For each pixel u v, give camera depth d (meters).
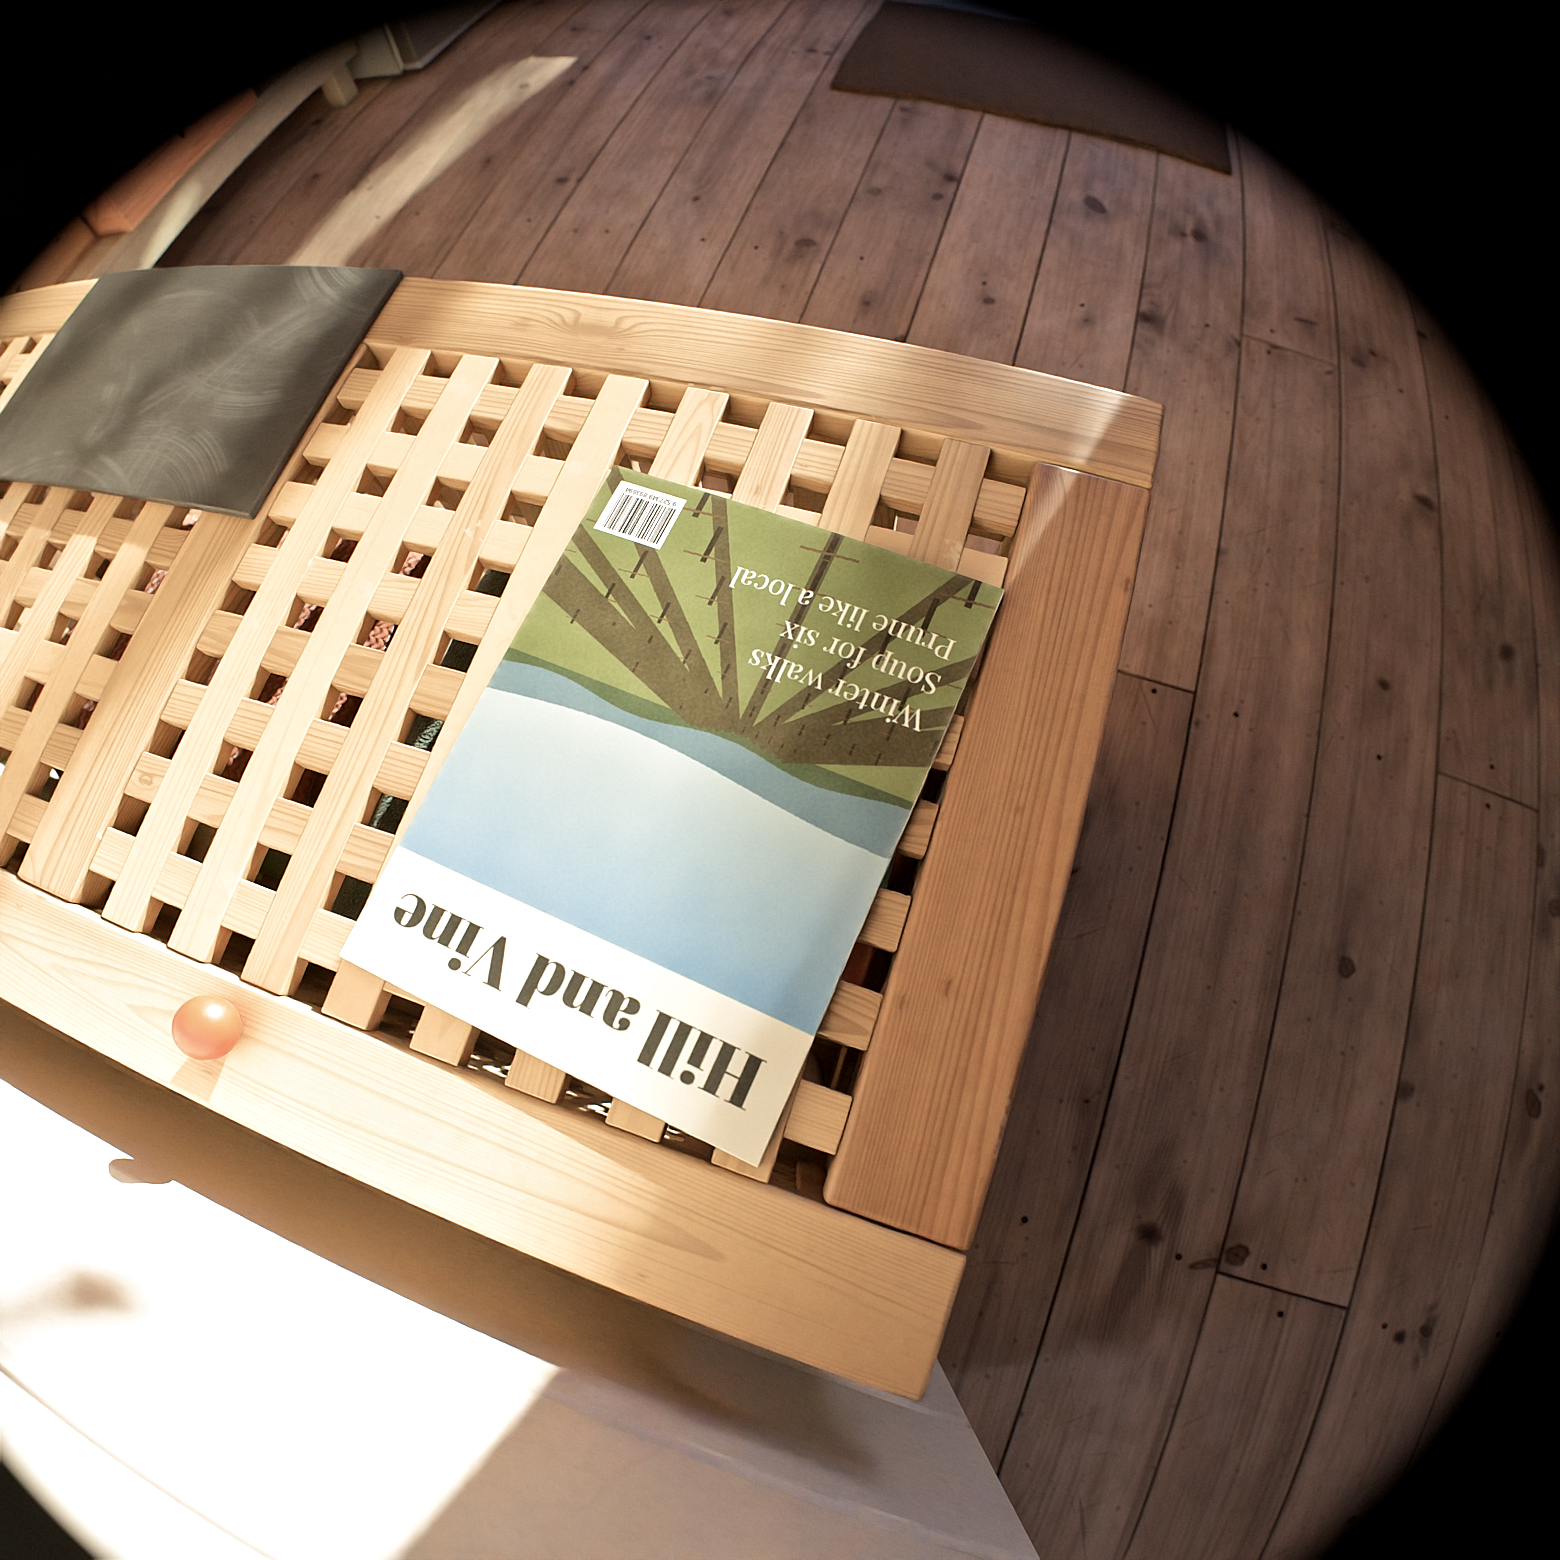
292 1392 0.228
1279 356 0.967
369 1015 0.354
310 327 0.460
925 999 0.330
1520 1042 0.733
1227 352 0.974
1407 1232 0.705
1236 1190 0.741
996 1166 0.769
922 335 1.024
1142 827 0.834
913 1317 0.301
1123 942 0.808
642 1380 0.333
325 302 0.464
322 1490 0.188
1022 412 0.396
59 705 0.417
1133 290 1.014
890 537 0.386
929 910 0.339
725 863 0.348
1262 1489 0.663
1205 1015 0.782
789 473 0.401
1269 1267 0.716
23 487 0.468
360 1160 0.338
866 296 1.050
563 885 0.353
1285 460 0.926
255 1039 0.356
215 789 0.392
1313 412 0.940
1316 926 0.790
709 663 0.372
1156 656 0.879
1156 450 0.384
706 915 0.343
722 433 0.412
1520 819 0.788
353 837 0.377
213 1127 0.456
